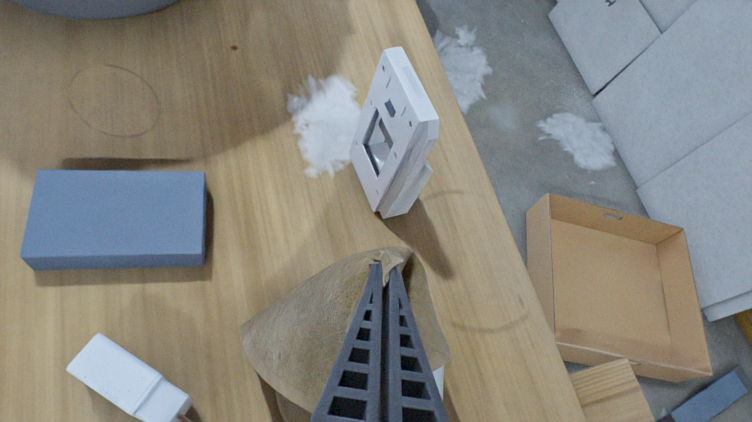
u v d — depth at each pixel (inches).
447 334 15.36
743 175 50.51
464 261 16.73
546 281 48.21
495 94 64.26
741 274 51.40
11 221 13.70
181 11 18.84
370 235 16.32
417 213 17.17
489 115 62.19
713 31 52.50
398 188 14.98
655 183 59.74
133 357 11.36
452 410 14.30
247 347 11.23
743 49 49.93
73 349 12.62
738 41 50.30
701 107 54.41
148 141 15.93
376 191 16.06
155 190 14.12
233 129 16.93
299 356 9.11
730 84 51.40
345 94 18.84
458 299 16.01
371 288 6.88
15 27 16.69
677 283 53.72
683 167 56.36
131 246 13.21
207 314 13.87
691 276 52.03
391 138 14.08
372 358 5.53
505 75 66.49
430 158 18.45
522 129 62.48
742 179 50.63
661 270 56.58
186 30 18.46
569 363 48.86
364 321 6.15
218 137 16.64
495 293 16.45
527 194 57.69
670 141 58.09
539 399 15.10
